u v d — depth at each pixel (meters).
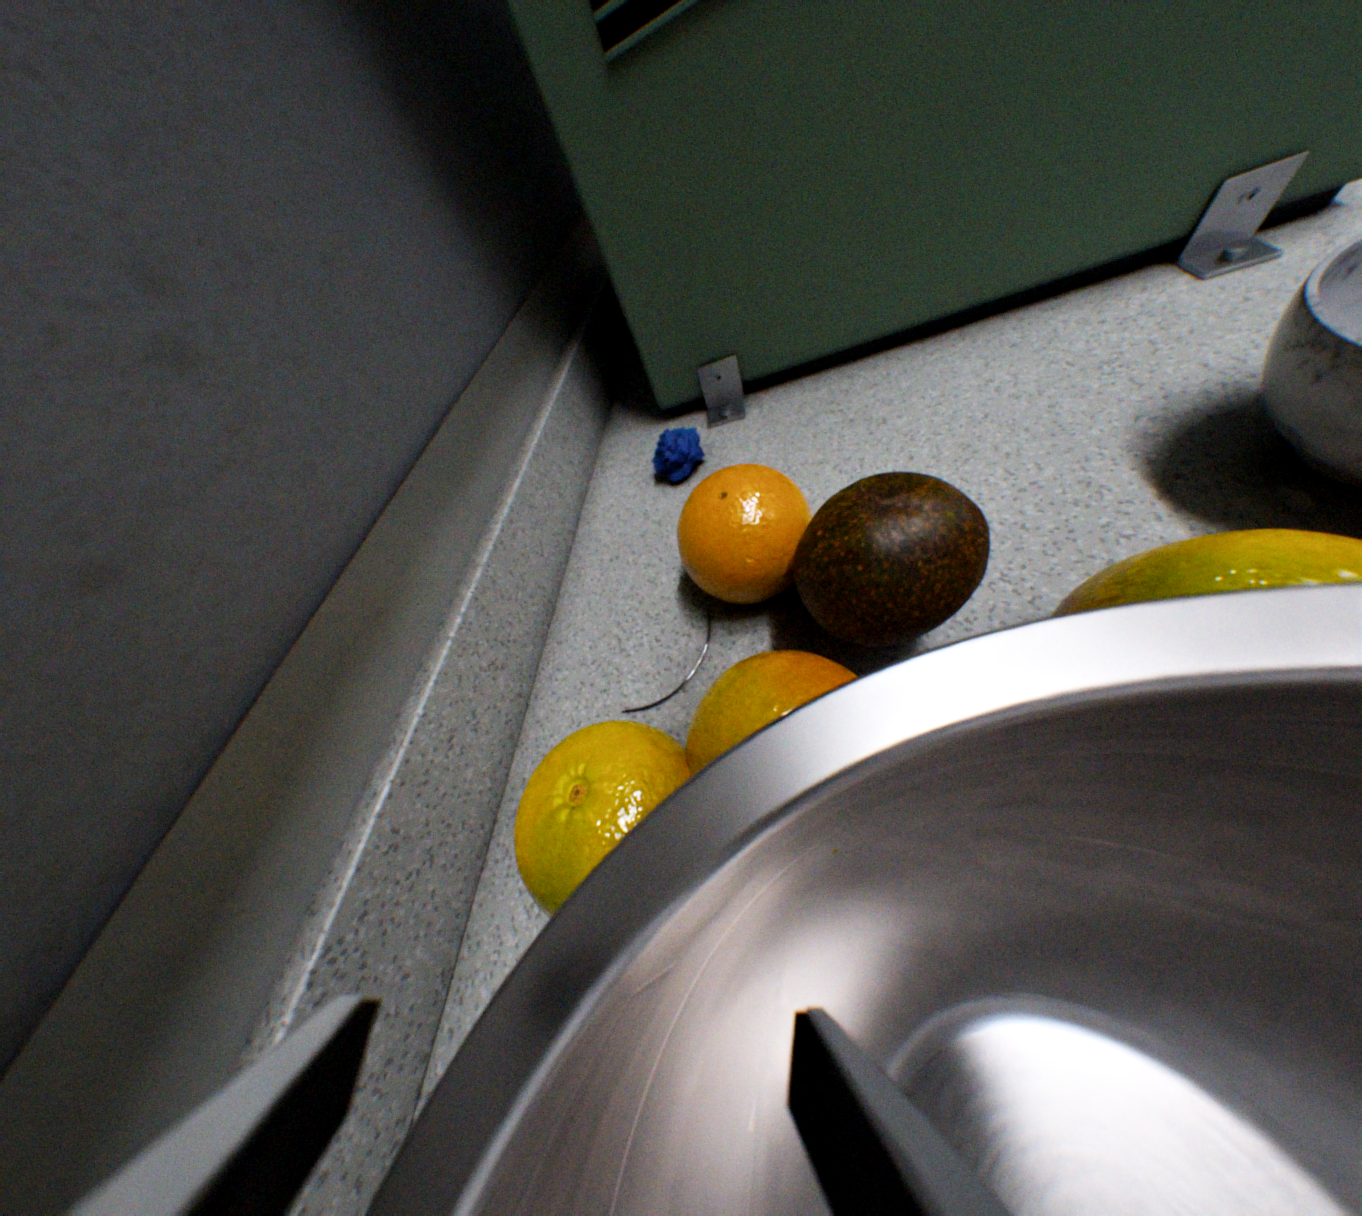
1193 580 0.100
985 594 0.187
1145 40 0.189
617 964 0.055
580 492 0.347
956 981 0.123
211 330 0.142
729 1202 0.101
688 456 0.302
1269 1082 0.096
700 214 0.249
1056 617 0.059
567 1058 0.053
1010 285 0.272
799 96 0.208
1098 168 0.224
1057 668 0.055
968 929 0.122
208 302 0.142
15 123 0.109
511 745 0.231
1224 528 0.167
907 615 0.132
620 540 0.305
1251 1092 0.098
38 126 0.112
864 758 0.058
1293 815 0.079
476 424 0.256
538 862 0.118
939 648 0.062
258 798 0.135
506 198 0.328
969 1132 0.110
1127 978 0.110
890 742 0.057
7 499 0.101
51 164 0.114
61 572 0.107
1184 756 0.075
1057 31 0.188
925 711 0.058
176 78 0.142
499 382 0.284
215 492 0.138
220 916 0.124
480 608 0.221
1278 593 0.051
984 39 0.191
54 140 0.115
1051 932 0.116
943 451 0.241
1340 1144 0.090
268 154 0.166
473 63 0.308
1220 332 0.218
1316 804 0.075
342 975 0.140
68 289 0.114
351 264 0.195
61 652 0.105
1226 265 0.238
